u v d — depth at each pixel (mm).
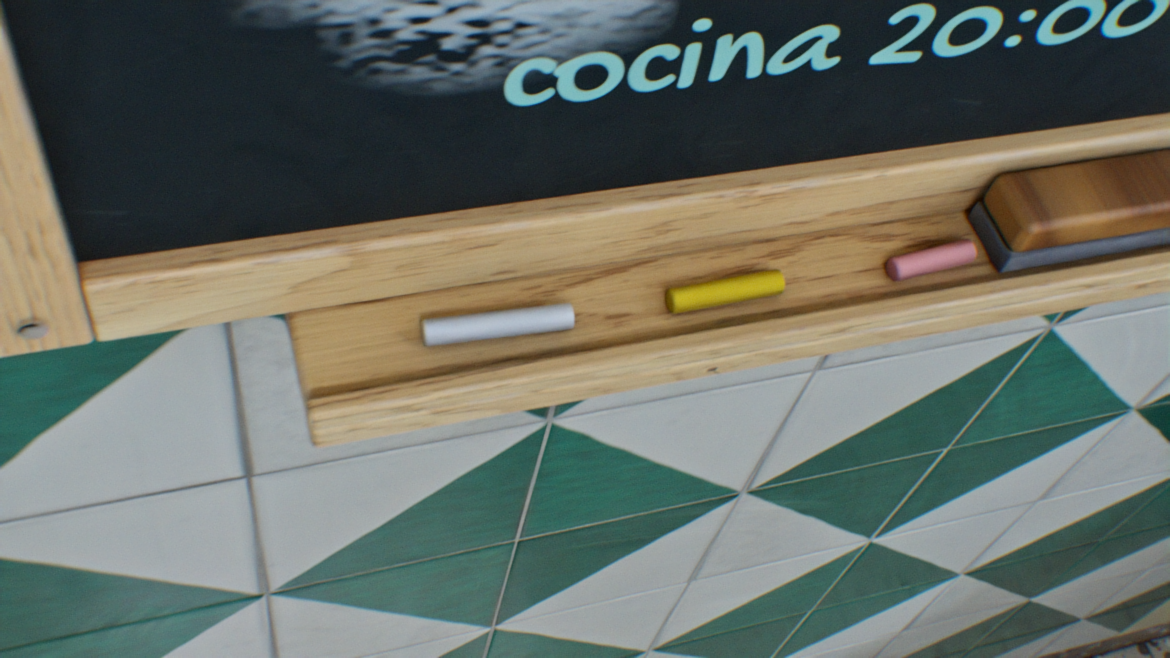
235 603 724
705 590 959
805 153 481
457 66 388
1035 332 725
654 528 815
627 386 471
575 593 879
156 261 419
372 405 430
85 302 421
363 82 382
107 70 350
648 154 453
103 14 334
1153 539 1232
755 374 666
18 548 597
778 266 502
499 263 466
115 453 550
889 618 1198
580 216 457
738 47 417
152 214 405
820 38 426
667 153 456
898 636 1272
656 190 468
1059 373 789
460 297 471
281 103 380
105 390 507
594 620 943
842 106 462
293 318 456
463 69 390
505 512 725
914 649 1343
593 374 455
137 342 486
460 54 384
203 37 350
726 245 504
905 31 436
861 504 893
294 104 382
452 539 736
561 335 469
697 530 841
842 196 495
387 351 454
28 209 373
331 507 655
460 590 810
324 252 432
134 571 652
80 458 545
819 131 471
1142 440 954
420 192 435
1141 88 510
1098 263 514
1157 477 1051
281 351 519
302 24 356
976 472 906
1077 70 486
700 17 401
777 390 691
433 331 451
